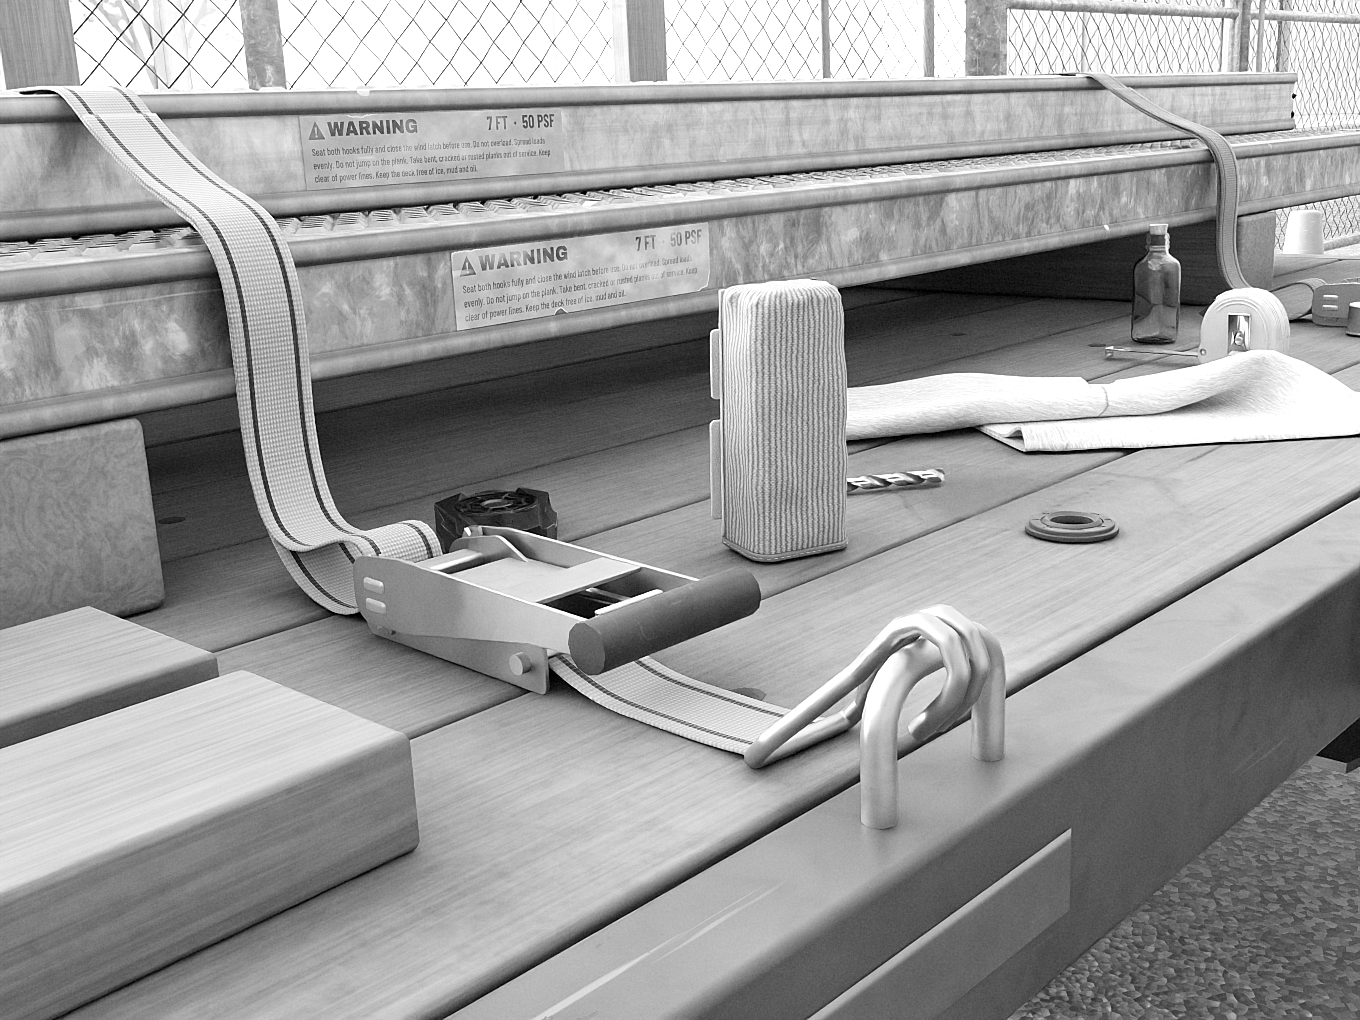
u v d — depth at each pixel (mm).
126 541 651
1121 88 1445
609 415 1070
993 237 1140
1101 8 4115
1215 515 742
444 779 479
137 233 756
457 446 987
